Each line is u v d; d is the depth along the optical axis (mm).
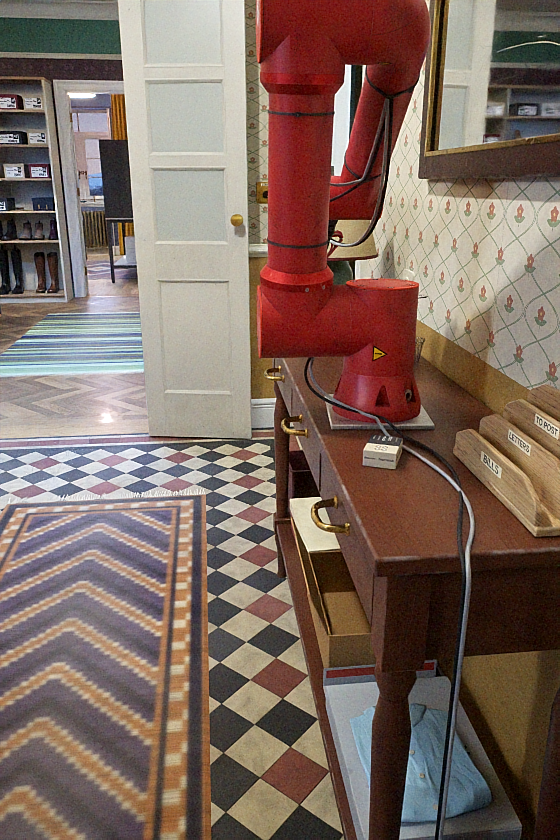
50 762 1453
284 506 2055
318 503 1003
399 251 1718
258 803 1363
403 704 810
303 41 837
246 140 2829
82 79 6716
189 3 2680
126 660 1763
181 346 3156
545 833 919
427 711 1255
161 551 2285
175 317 3111
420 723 1224
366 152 1086
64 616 1942
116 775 1421
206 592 2062
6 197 6975
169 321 3122
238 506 2615
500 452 895
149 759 1460
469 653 795
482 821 1045
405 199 1651
